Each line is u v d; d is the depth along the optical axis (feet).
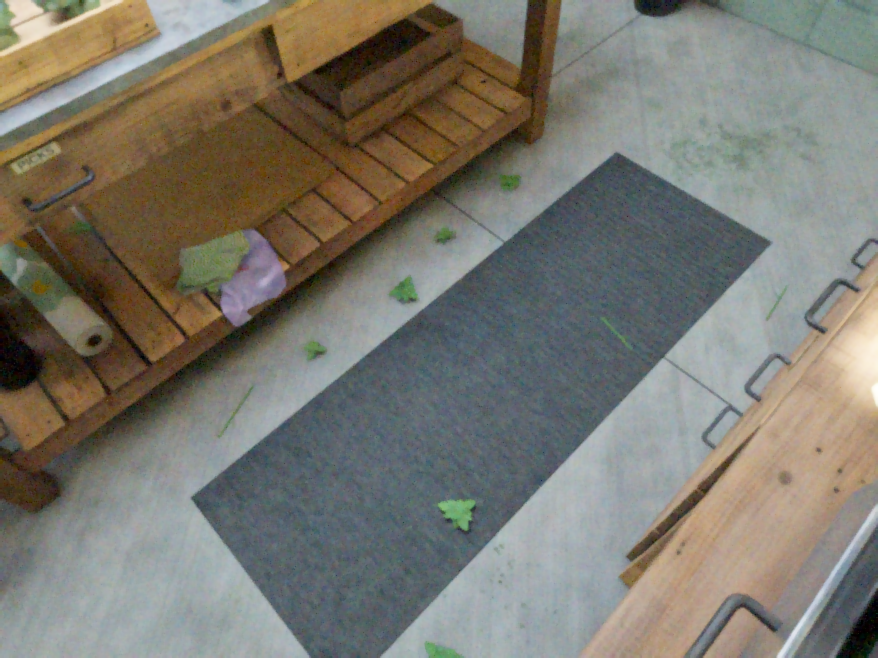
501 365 5.571
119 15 3.235
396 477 5.029
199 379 5.608
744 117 7.303
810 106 7.372
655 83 7.701
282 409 5.416
